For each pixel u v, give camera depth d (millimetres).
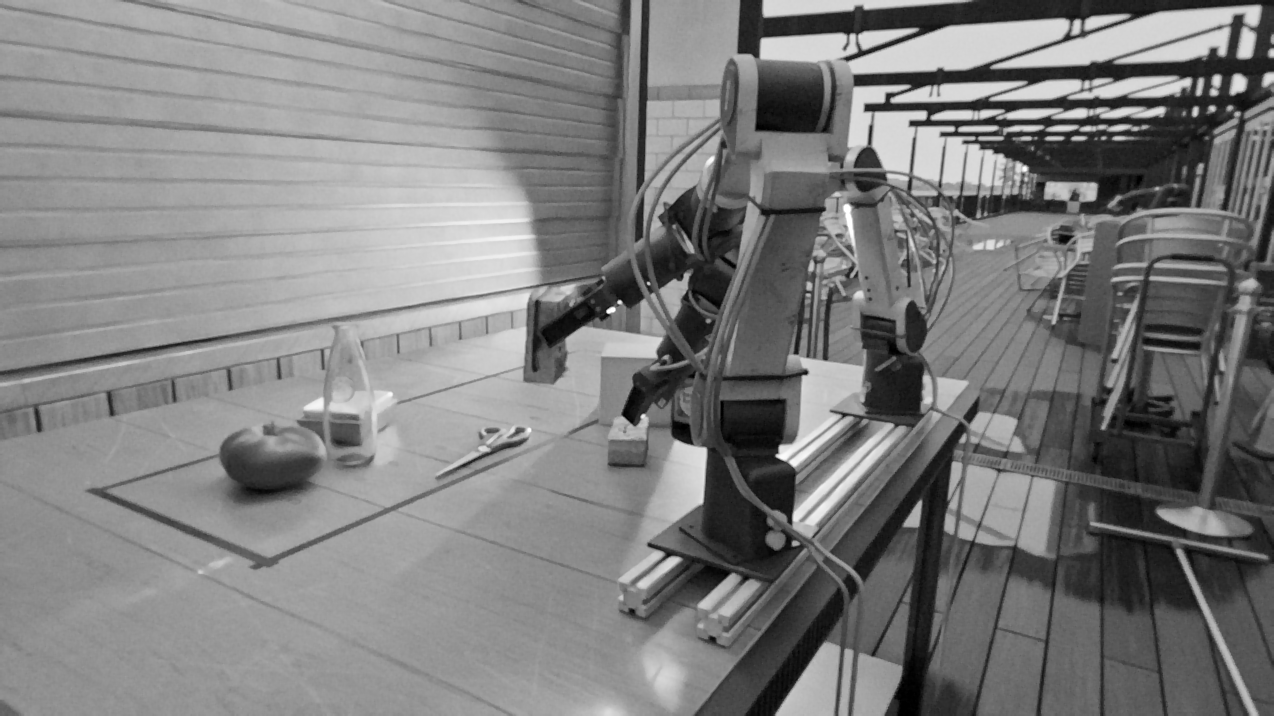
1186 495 3442
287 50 1487
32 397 1165
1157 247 3698
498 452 1097
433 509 905
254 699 574
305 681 595
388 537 832
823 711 1589
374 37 1643
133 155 1287
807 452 1041
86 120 1225
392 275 1807
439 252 1927
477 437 1157
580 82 2290
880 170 1011
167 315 1381
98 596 704
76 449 1062
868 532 885
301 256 1594
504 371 1549
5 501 895
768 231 597
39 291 1206
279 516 875
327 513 886
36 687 581
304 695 579
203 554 785
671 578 736
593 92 2520
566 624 680
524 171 2152
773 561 726
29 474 973
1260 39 13281
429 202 1864
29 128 1159
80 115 1206
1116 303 4538
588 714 567
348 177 1655
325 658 624
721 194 776
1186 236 3596
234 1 1378
